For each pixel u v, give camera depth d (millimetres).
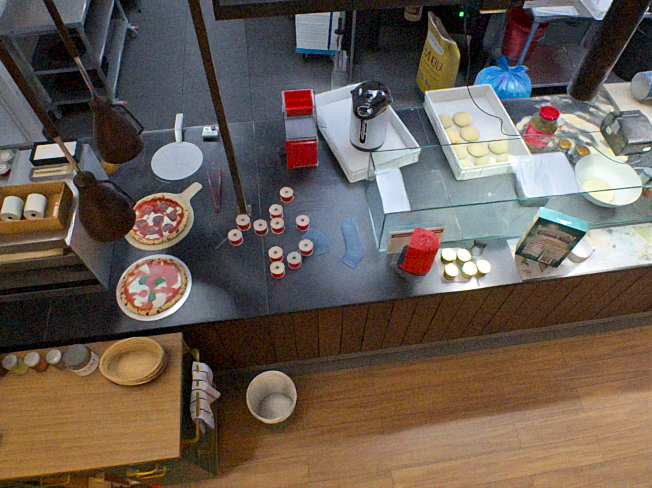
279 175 2407
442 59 3599
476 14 3905
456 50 3544
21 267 1805
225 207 2294
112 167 2375
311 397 2716
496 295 2320
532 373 2803
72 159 1358
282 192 2290
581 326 2968
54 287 2050
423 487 2468
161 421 1774
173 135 2552
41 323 1958
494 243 2200
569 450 2570
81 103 4026
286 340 2429
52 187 1813
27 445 1718
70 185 1879
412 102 4070
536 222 1946
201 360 2502
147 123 3899
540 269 2126
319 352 2653
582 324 2956
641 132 2021
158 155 2471
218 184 2371
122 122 1703
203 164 2442
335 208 2298
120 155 1744
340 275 2100
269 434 2603
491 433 2617
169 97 4073
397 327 2494
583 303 2600
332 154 2489
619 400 2718
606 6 3337
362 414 2667
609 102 2746
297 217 2211
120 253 2148
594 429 2630
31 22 3188
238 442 2578
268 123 2608
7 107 3390
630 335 2938
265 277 2091
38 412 1783
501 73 3419
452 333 2702
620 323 2981
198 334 2209
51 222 1721
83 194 1451
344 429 2623
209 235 2206
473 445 2582
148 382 1853
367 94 2199
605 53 1428
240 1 1376
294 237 2205
